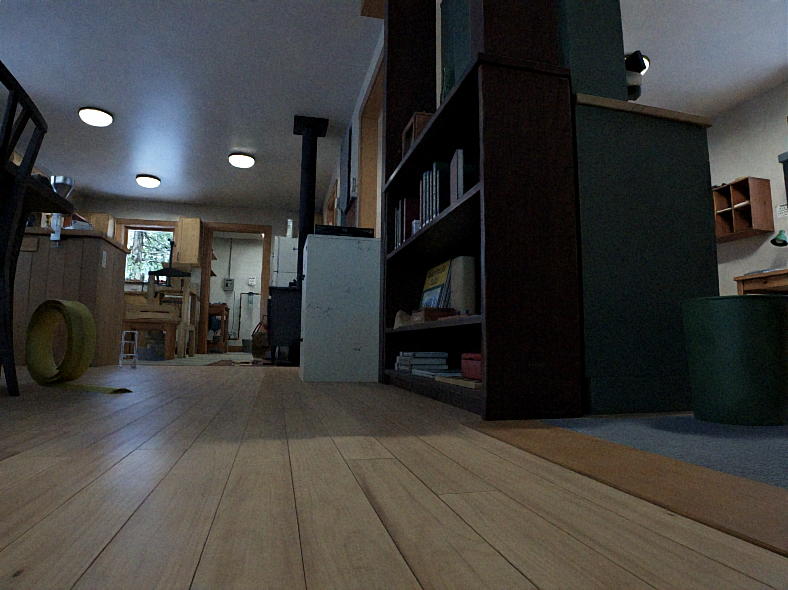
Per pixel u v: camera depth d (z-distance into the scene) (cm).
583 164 133.9
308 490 58.3
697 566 37.1
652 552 40.2
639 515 49.5
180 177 657.6
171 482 59.7
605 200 134.3
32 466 63.8
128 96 436.3
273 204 784.7
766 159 403.1
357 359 236.6
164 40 353.5
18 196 145.8
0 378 201.7
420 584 35.2
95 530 43.0
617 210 134.8
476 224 160.9
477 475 66.2
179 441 85.2
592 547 41.6
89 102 445.8
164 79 408.3
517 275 121.6
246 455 76.0
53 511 47.2
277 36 350.8
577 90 136.8
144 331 533.0
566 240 125.9
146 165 611.9
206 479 61.7
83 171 631.6
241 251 1038.5
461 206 140.5
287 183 681.3
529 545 42.2
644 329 132.7
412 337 229.3
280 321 437.9
